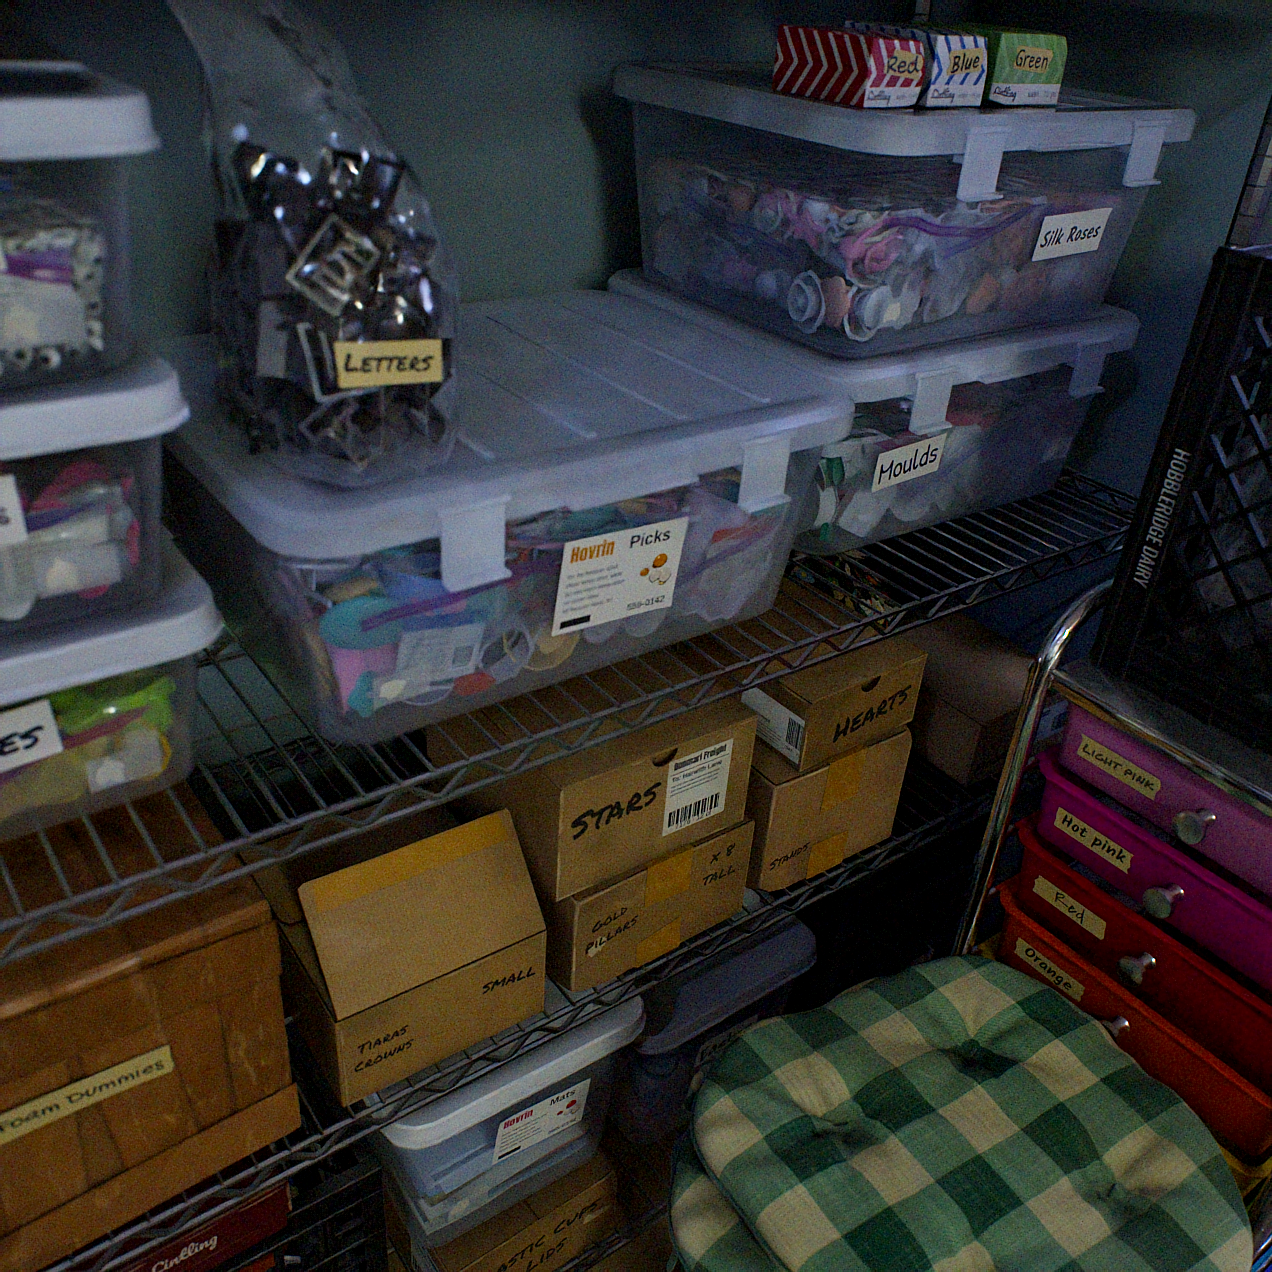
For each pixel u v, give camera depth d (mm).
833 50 853
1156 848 908
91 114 508
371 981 834
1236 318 790
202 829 783
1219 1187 806
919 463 1048
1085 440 1413
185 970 712
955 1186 794
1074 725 952
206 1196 807
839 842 1123
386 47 1002
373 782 1370
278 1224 901
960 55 878
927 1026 915
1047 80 947
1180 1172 813
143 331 989
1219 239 1224
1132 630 916
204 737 772
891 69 845
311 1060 1041
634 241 1244
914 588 1701
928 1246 757
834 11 1263
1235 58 1166
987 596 1069
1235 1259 776
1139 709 897
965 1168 805
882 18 1306
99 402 562
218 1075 771
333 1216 949
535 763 808
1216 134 1200
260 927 733
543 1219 1105
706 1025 1190
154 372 596
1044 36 922
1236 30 1159
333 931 827
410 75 1025
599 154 1172
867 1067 877
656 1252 1446
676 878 983
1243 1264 777
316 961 864
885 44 830
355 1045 843
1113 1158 829
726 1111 837
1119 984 1077
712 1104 844
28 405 546
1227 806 859
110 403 565
